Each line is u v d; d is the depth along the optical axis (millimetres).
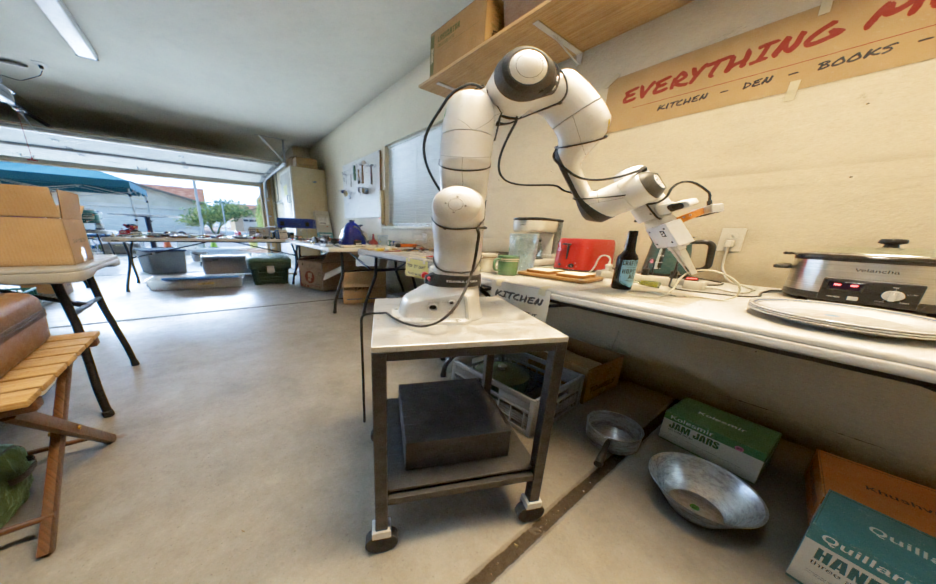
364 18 1995
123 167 5348
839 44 907
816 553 617
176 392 1292
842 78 911
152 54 2507
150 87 3119
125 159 5000
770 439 936
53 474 711
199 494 808
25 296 770
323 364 1606
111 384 1338
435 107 2437
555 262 1364
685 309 668
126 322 2171
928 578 521
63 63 2699
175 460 921
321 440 1029
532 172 1808
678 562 678
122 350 1696
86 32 2243
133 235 3081
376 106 3200
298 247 3739
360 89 3006
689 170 1227
